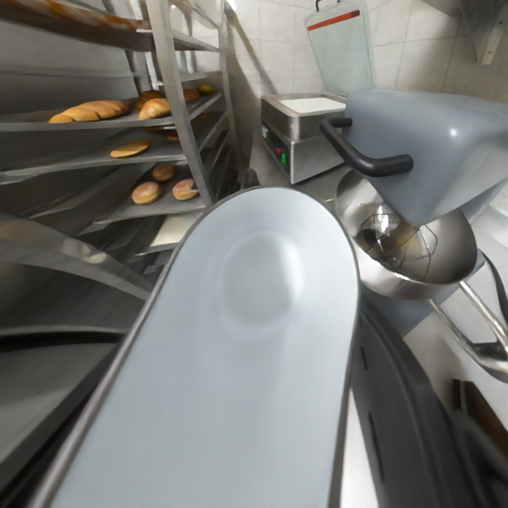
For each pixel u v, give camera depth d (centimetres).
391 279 12.3
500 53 28.4
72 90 38.2
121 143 37.5
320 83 96.0
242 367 5.7
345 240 6.9
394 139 10.2
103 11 35.9
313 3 75.8
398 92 13.6
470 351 11.4
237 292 8.9
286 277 10.7
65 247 29.6
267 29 73.9
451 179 7.3
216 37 67.5
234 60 74.3
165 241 45.6
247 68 78.1
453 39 38.0
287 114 38.4
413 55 51.7
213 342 5.9
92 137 41.4
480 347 10.9
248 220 10.1
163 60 23.4
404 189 9.4
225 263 9.9
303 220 10.0
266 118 56.9
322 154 48.1
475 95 34.5
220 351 5.9
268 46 77.4
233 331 7.2
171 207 40.9
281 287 10.0
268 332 7.5
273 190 8.0
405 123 9.4
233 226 9.1
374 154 12.4
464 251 15.1
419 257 21.7
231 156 94.5
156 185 42.9
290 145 39.8
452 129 7.0
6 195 31.0
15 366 34.8
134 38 28.2
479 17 25.6
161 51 22.7
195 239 5.4
